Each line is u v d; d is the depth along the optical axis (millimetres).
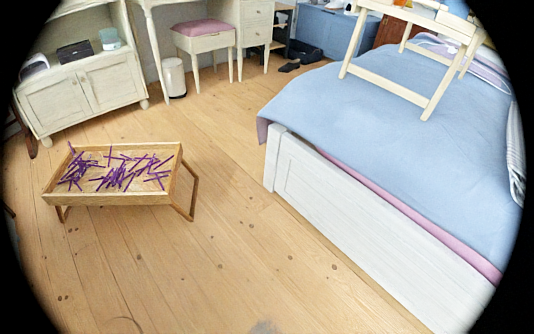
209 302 744
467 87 796
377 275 762
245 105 1622
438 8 417
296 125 718
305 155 780
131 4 1381
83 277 753
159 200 800
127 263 810
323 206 833
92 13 1235
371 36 2037
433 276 583
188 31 1396
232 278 806
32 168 1092
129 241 872
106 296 720
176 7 1590
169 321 691
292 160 849
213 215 983
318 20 2178
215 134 1372
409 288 674
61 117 1164
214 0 1610
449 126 562
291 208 1032
